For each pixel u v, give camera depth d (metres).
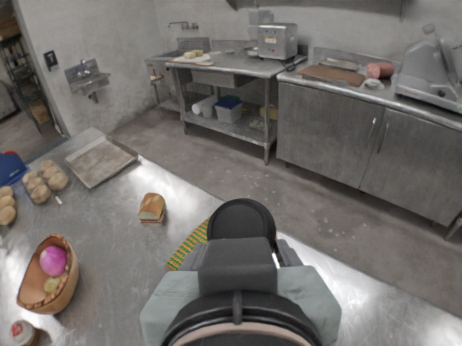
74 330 0.389
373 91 1.234
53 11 1.880
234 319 0.068
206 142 2.588
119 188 0.752
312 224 1.602
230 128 2.279
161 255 0.541
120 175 0.808
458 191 1.055
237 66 1.792
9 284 0.466
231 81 1.864
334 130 1.490
